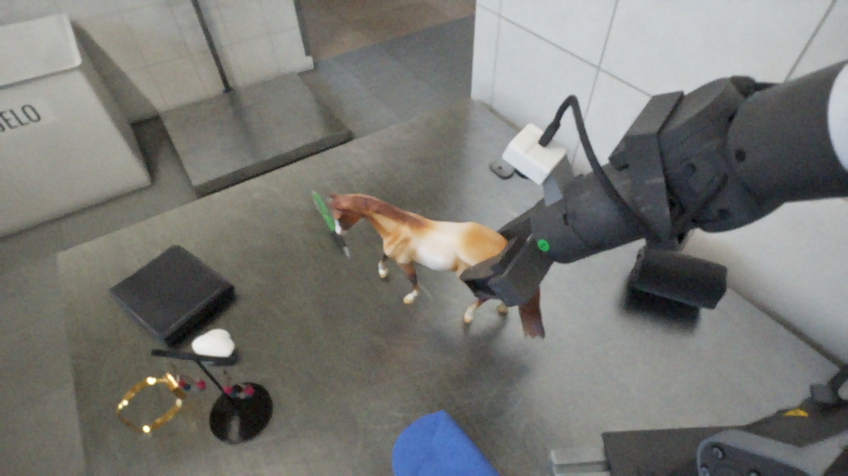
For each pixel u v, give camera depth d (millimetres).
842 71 177
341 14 3127
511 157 327
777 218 473
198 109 2195
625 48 537
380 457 410
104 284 543
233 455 412
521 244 356
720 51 450
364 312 513
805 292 481
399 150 713
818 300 473
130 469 405
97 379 462
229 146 1993
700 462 272
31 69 1864
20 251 1699
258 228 602
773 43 410
